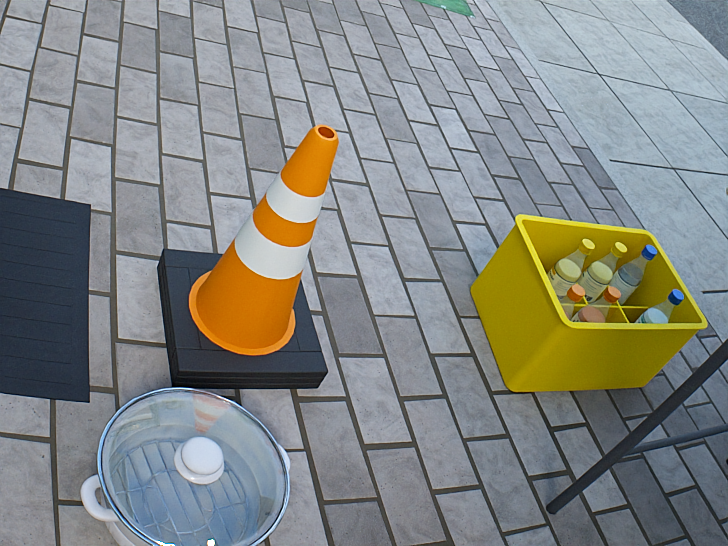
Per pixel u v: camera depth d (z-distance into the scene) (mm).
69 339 1066
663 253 1672
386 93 2248
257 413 1123
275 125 1865
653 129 2895
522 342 1412
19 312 1057
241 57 2059
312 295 1423
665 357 1509
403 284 1569
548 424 1367
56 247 1213
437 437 1235
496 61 2802
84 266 1212
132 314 1180
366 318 1433
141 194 1442
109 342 1106
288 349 1208
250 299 1135
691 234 2293
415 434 1223
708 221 2419
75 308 1126
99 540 799
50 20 1778
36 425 907
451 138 2190
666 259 1654
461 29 2914
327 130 1100
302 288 1352
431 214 1832
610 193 2309
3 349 983
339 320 1397
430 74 2479
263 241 1107
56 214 1278
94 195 1373
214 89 1874
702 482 1354
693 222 2369
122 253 1288
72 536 784
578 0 3920
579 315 1467
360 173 1852
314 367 1198
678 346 1497
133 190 1440
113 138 1542
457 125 2271
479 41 2894
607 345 1402
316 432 1141
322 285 1461
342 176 1809
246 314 1143
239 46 2103
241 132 1777
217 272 1173
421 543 1020
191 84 1844
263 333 1170
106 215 1347
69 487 848
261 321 1155
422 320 1494
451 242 1768
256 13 2311
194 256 1296
